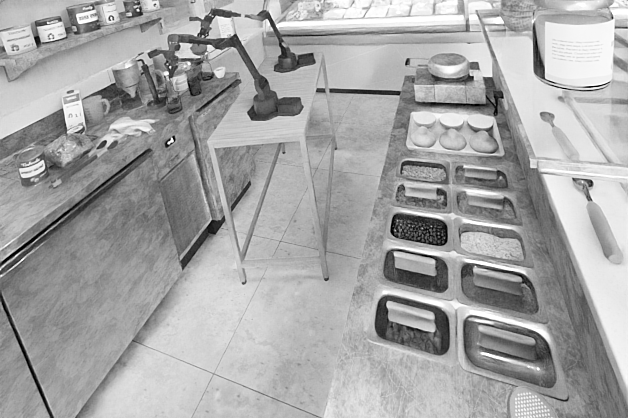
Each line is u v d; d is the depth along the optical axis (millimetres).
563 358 590
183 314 1574
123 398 1299
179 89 1967
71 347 1172
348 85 3425
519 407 474
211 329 1495
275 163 2384
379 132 2774
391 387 583
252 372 1325
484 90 1369
